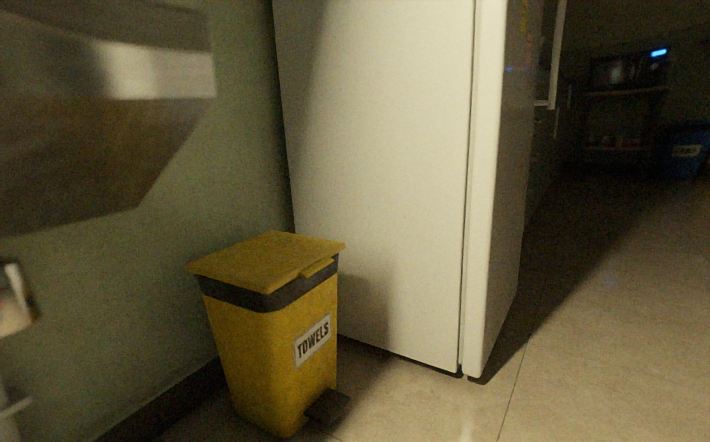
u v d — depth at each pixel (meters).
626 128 3.646
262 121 1.050
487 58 0.745
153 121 0.442
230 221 0.999
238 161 0.996
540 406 0.930
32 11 0.325
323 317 0.891
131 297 0.799
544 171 2.219
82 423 0.751
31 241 0.640
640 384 0.989
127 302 0.793
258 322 0.755
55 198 0.443
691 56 3.334
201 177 0.907
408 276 0.996
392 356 1.146
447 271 0.930
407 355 1.078
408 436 0.866
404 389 1.012
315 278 0.830
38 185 0.411
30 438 0.695
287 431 0.864
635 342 1.155
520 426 0.875
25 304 0.463
